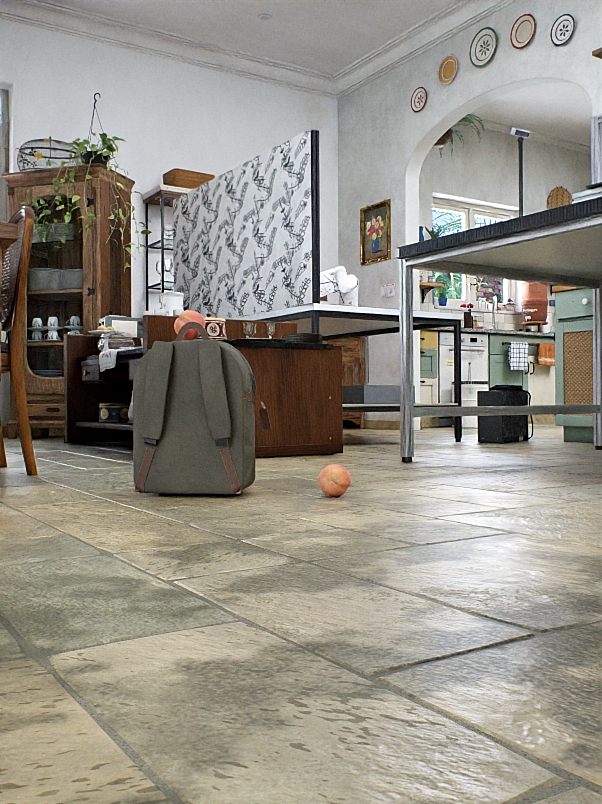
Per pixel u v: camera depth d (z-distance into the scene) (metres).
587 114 8.085
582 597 1.010
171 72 6.397
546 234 2.612
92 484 2.413
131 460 3.373
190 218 5.304
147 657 0.786
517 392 4.602
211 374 2.031
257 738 0.596
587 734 0.599
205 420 2.055
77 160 5.558
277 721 0.627
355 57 6.705
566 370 4.540
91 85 6.044
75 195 5.099
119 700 0.673
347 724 0.620
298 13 5.935
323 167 7.192
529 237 2.671
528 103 7.774
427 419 7.105
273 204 4.403
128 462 3.270
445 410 3.318
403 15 5.976
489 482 2.404
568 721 0.623
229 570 1.186
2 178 5.815
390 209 6.637
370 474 2.683
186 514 1.767
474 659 0.773
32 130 5.805
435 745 0.581
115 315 4.893
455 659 0.773
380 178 6.751
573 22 5.046
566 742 0.585
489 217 8.538
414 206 6.530
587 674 0.729
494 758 0.560
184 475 2.065
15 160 5.740
